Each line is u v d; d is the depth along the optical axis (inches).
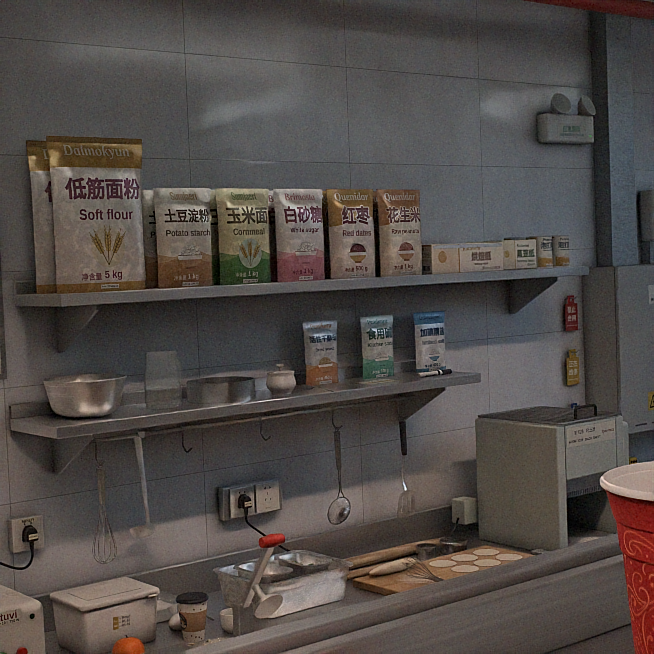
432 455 163.79
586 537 156.82
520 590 23.49
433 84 162.80
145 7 135.17
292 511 149.14
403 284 145.99
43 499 128.46
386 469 158.66
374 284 143.11
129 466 134.85
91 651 119.01
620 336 178.05
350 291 154.36
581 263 182.43
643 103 191.16
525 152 174.32
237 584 132.29
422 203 161.90
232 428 143.39
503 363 172.17
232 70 142.57
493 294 170.67
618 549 26.13
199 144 139.88
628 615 25.49
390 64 157.96
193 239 128.45
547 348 177.96
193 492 140.14
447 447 165.53
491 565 143.99
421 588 23.15
